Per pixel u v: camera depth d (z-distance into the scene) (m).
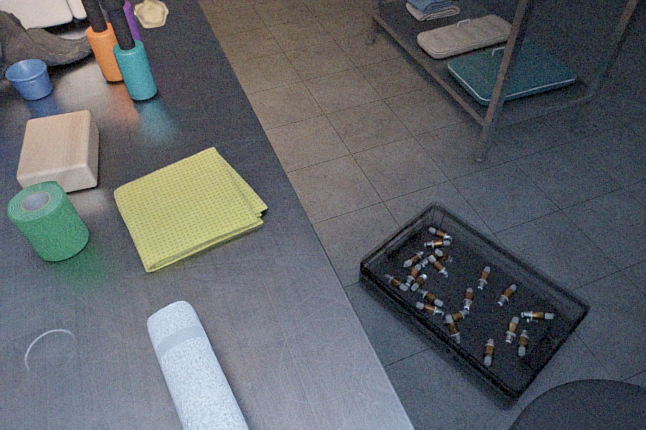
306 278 0.569
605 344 1.472
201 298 0.554
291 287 0.562
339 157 2.056
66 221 0.569
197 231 0.605
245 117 0.776
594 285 1.611
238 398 0.478
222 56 0.899
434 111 2.253
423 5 2.346
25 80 0.784
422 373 1.424
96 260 0.593
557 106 1.940
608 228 1.771
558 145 2.078
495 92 1.771
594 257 1.687
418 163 2.021
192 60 0.892
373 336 1.506
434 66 2.143
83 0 0.750
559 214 1.820
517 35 1.585
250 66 2.539
